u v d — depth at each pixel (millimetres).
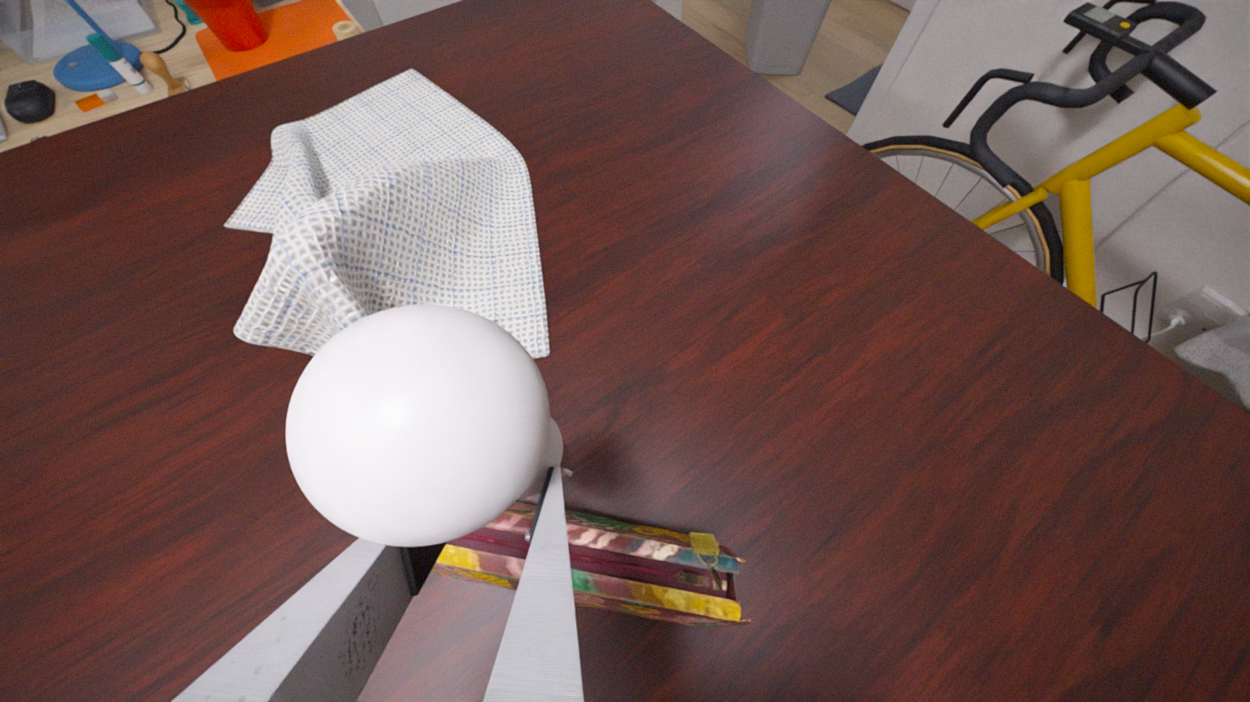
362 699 297
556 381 406
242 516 349
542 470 137
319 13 975
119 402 391
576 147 553
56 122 802
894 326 439
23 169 522
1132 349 430
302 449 85
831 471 372
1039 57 977
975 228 500
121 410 387
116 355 412
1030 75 632
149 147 542
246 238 478
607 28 679
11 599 321
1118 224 1016
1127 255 1031
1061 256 880
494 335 103
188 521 347
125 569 331
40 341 417
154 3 992
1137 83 882
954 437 387
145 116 569
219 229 484
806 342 429
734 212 506
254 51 905
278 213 444
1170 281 995
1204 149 660
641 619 320
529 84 612
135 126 560
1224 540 351
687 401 399
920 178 1324
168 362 409
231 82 604
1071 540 349
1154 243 983
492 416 91
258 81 606
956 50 1091
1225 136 828
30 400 390
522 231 485
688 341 427
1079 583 335
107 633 312
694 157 548
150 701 295
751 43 2090
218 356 413
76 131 554
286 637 83
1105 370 419
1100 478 372
